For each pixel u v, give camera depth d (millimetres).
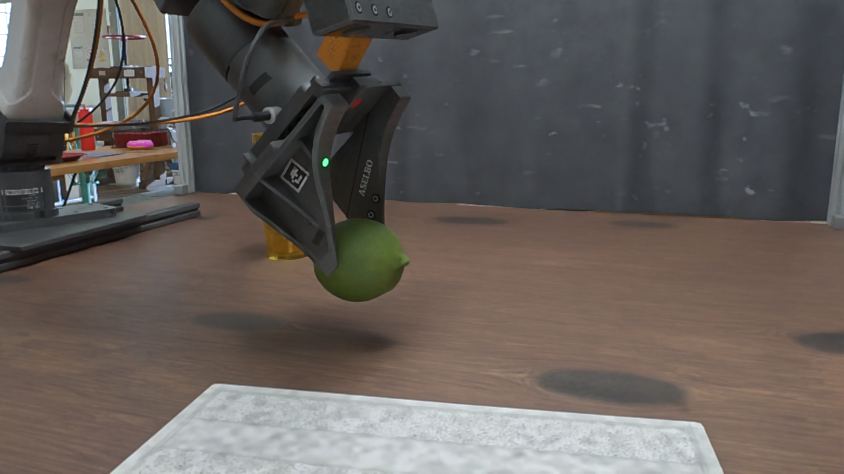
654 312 571
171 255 776
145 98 7994
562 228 918
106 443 361
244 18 451
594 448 348
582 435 361
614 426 370
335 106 413
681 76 976
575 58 1019
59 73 741
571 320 552
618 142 1015
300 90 439
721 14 942
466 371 453
